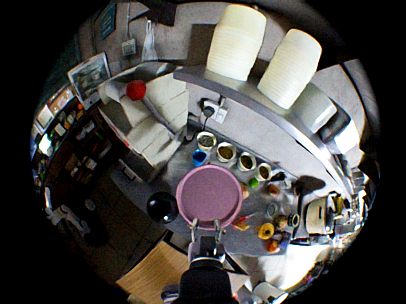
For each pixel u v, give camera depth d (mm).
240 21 71
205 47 262
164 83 215
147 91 181
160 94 227
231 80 161
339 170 109
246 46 111
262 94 158
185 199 271
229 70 159
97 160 893
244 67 154
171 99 287
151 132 276
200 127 629
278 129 388
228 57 138
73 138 461
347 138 66
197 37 233
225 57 140
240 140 569
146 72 224
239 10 51
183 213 242
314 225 254
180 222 362
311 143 116
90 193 715
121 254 407
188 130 673
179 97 320
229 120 500
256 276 435
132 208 888
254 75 279
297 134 126
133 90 115
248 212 435
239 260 685
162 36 247
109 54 363
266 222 402
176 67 379
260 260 650
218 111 449
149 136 275
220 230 146
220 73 172
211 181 319
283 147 439
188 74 144
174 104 316
